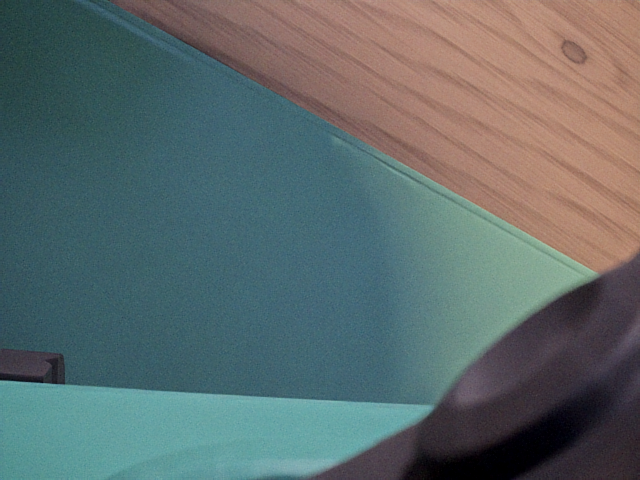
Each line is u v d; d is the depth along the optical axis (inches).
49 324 12.40
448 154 15.24
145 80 13.69
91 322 12.56
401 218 14.17
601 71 16.49
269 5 15.17
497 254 14.43
